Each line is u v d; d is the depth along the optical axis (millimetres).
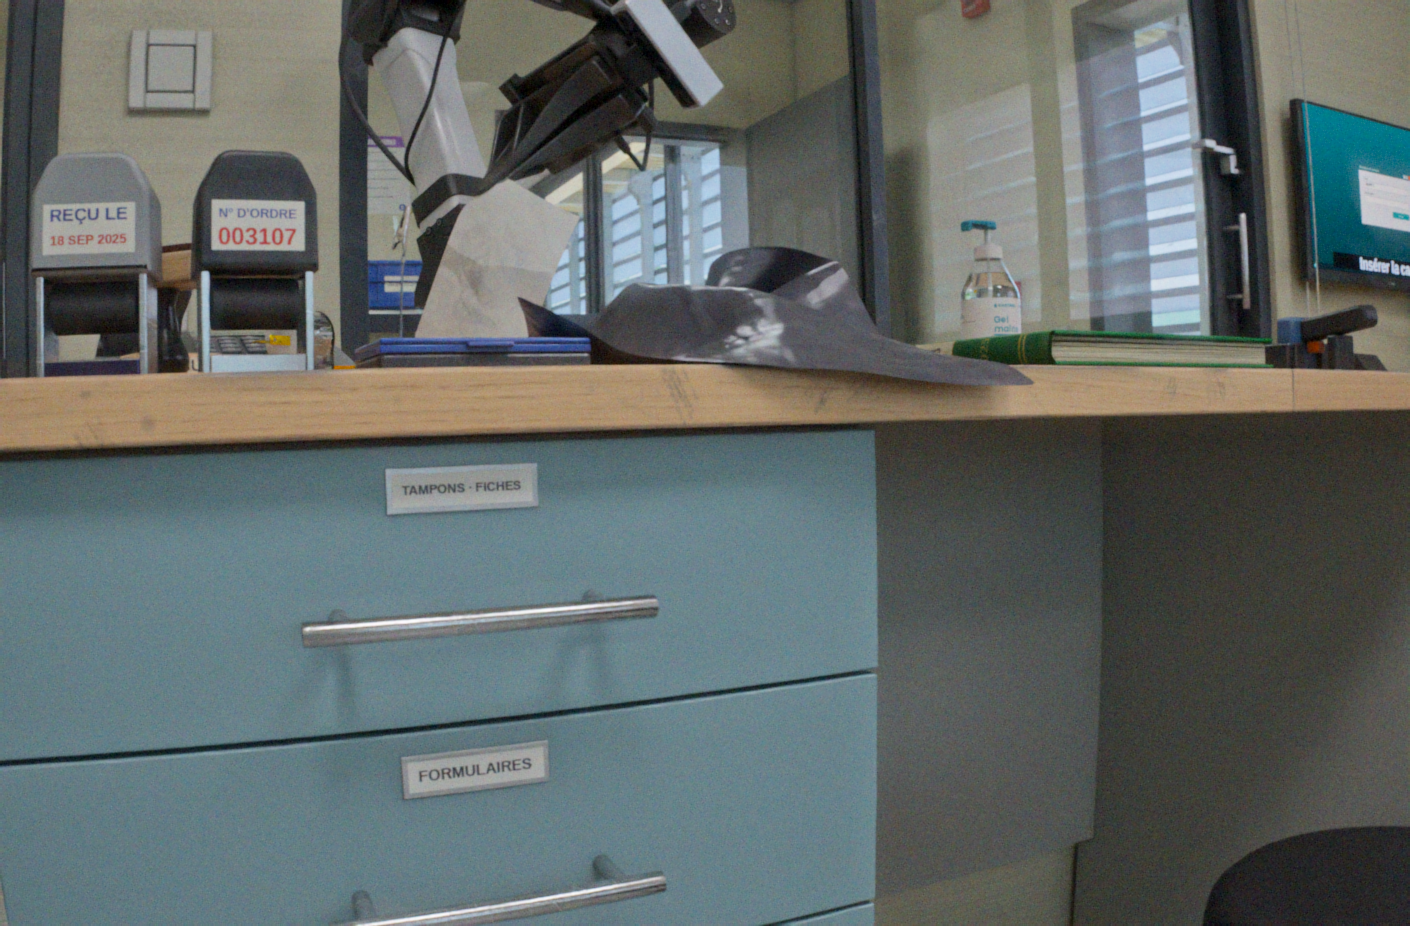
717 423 570
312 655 514
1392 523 1019
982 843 1364
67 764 469
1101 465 1418
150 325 507
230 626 498
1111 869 1408
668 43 722
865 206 1392
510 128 794
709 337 667
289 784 510
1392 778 1015
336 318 1077
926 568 1311
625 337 723
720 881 602
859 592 631
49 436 445
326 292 1072
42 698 464
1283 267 1624
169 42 991
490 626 503
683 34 726
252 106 1035
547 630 559
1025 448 1365
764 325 634
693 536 589
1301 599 1129
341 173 1084
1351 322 1338
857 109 1412
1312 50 1657
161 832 486
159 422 464
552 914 564
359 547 521
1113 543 1406
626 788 579
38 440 444
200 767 494
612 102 745
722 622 597
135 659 481
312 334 529
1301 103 1580
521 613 509
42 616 464
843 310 769
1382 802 1025
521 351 558
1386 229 1676
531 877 559
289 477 508
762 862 612
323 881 517
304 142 1057
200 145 1017
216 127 1022
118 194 487
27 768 462
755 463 602
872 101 1376
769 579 608
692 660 591
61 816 468
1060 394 659
